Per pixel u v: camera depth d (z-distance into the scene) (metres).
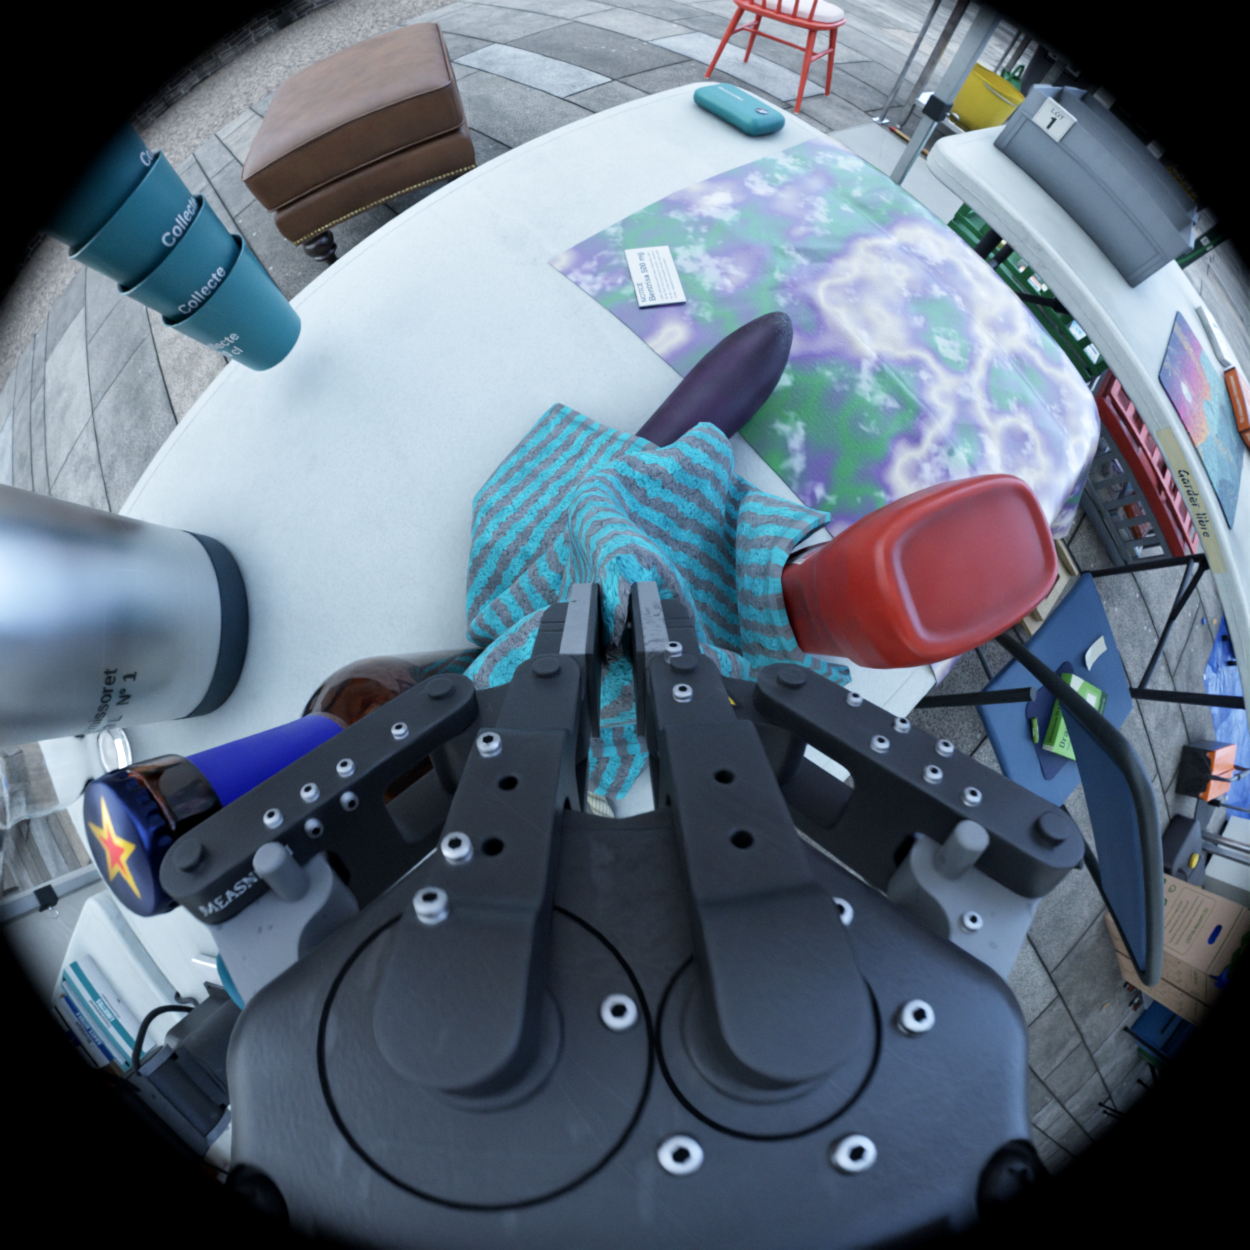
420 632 0.267
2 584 0.079
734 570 0.255
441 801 0.074
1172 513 0.773
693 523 0.220
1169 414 0.287
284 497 0.272
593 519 0.141
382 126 0.621
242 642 0.257
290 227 0.780
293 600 0.268
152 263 0.109
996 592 0.105
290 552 0.269
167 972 0.244
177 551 0.207
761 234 0.284
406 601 0.268
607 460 0.234
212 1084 0.141
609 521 0.138
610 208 0.286
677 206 0.285
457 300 0.280
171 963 0.245
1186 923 0.609
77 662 0.124
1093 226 0.283
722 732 0.056
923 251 0.285
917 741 0.058
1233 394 0.281
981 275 0.282
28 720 0.097
